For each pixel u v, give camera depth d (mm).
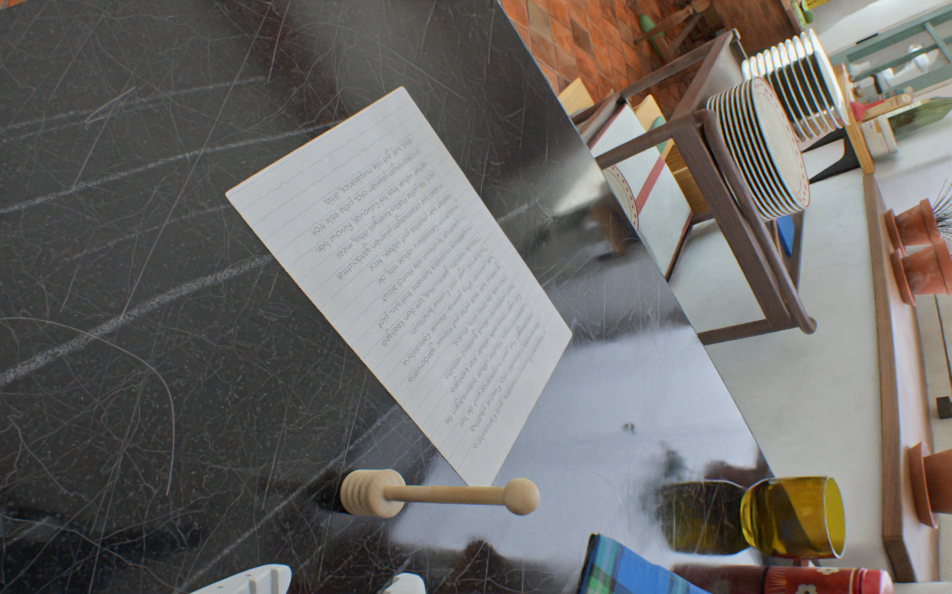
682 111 913
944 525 840
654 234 1401
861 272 1075
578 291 423
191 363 217
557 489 349
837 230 1245
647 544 403
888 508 637
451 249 337
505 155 402
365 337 278
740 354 1109
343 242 283
